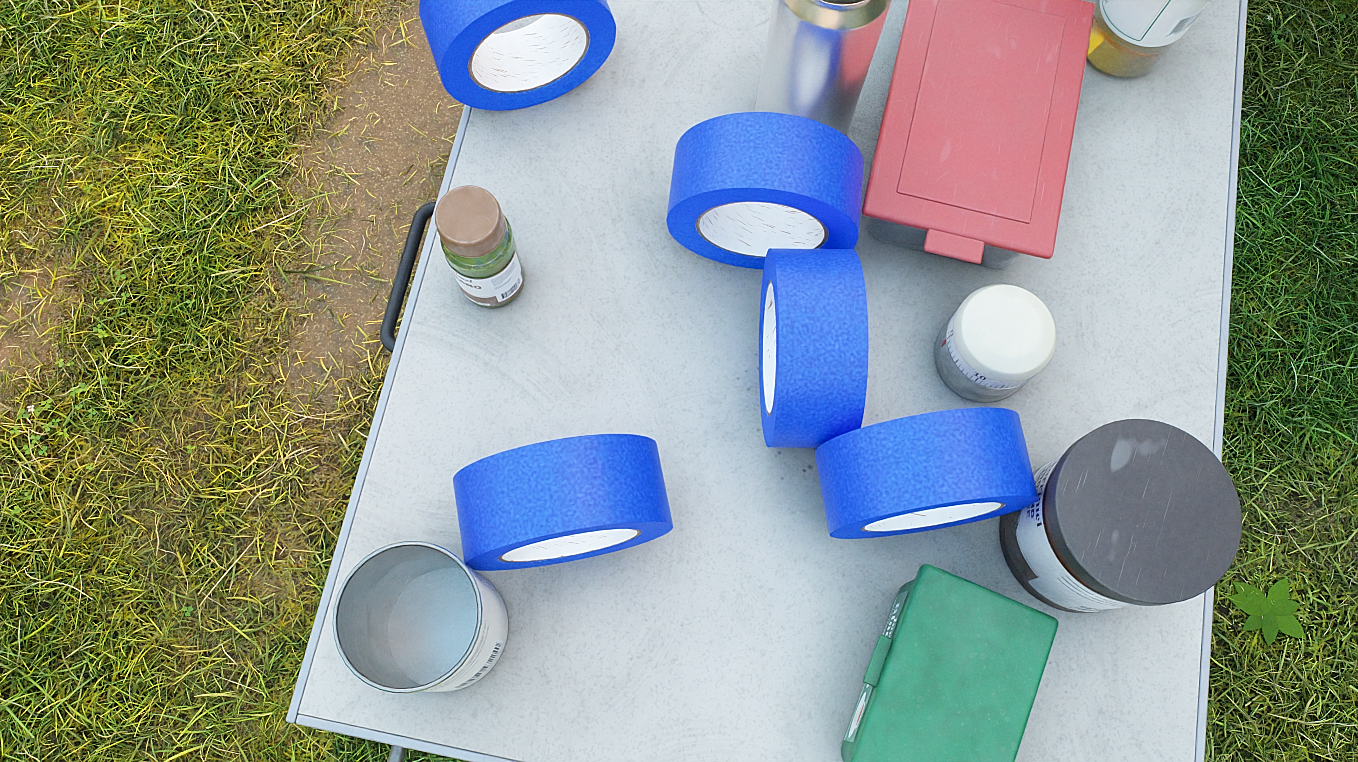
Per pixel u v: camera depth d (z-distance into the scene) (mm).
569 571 656
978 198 664
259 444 1480
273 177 1607
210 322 1539
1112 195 733
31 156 1596
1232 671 1413
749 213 702
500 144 738
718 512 668
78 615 1420
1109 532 558
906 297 710
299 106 1641
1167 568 553
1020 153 673
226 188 1587
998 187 666
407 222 1588
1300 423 1504
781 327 579
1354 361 1546
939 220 661
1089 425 686
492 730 629
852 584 656
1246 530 1474
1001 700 578
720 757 627
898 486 562
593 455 561
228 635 1415
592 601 651
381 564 574
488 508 561
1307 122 1644
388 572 596
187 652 1411
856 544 663
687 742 629
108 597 1426
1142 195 733
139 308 1545
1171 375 697
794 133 612
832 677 640
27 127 1625
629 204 726
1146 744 632
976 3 704
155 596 1417
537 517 548
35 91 1643
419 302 704
